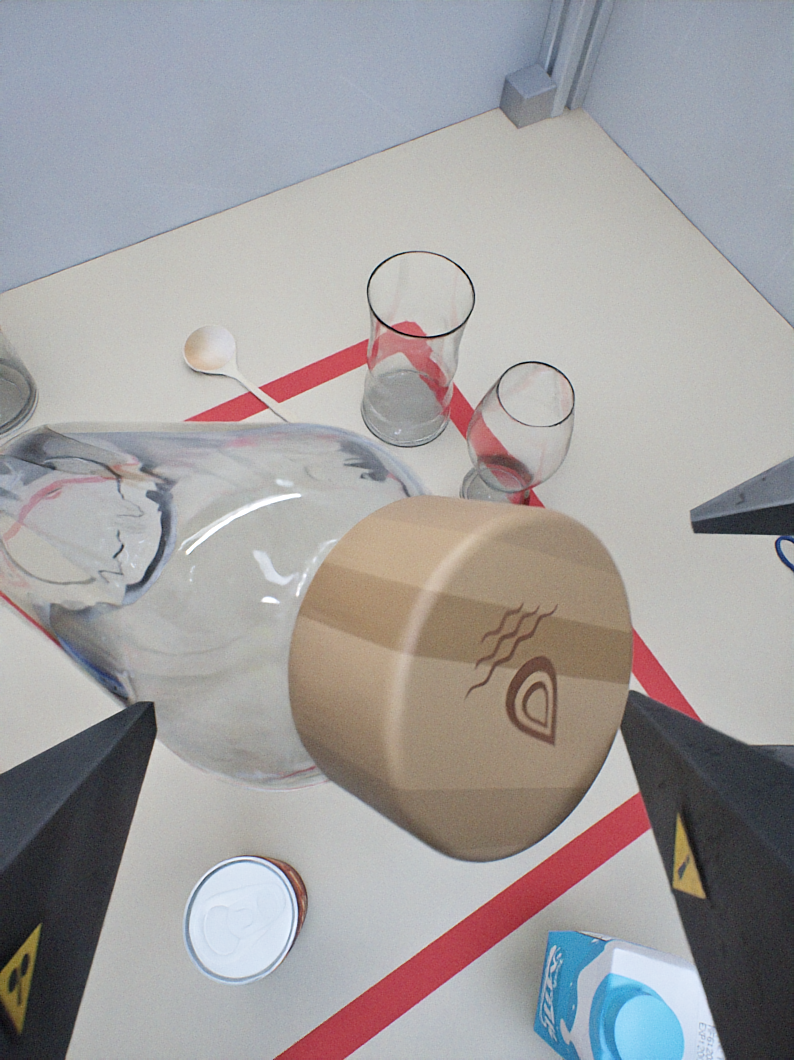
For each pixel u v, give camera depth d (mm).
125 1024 433
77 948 95
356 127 695
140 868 466
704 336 668
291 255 674
